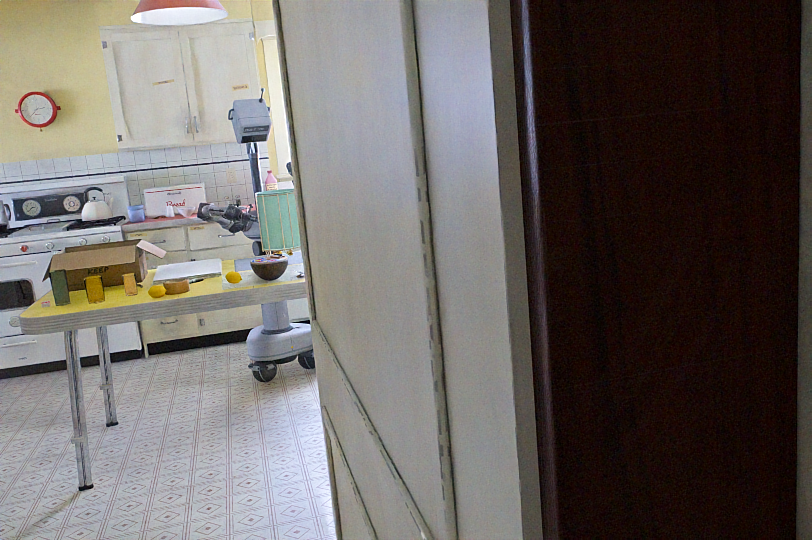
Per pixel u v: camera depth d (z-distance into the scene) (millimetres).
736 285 285
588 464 282
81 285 3306
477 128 290
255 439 3372
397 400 535
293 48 903
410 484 529
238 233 4908
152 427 3642
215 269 3415
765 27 270
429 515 479
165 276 3347
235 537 2534
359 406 714
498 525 333
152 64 4902
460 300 344
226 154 5400
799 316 298
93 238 4644
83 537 2630
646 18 258
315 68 731
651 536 294
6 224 4666
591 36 254
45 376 4706
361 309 646
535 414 292
